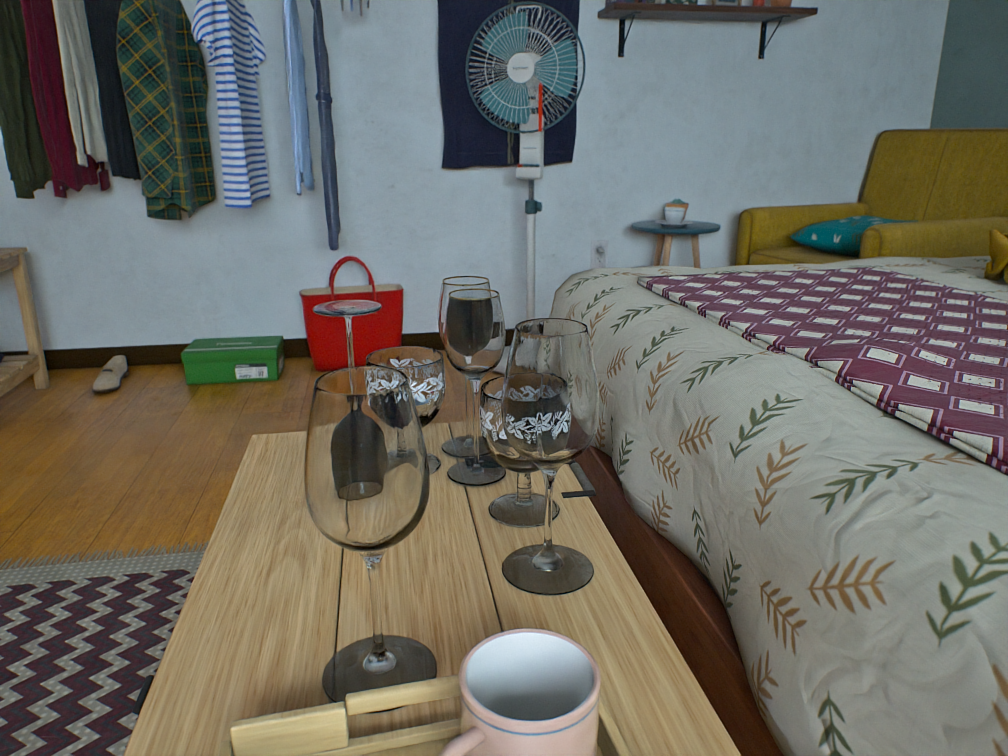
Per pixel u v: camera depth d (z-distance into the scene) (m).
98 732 1.123
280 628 0.635
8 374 2.428
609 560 0.734
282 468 0.940
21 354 2.845
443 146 2.883
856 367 0.707
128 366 2.920
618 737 0.477
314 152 2.814
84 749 1.092
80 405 2.500
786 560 0.575
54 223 2.740
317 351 2.800
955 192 2.750
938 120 3.129
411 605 0.665
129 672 1.250
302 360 2.987
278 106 2.747
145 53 2.125
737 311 0.954
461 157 2.818
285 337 3.001
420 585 0.695
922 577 0.459
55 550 1.625
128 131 2.372
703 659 0.774
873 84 3.086
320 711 0.481
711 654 0.753
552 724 0.396
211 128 2.732
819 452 0.602
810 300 1.024
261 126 2.645
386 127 2.829
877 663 0.466
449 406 2.476
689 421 0.767
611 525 1.078
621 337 1.012
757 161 3.103
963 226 2.466
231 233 2.851
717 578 0.699
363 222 2.918
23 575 1.526
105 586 1.489
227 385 2.693
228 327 2.953
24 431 2.281
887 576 0.476
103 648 1.309
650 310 1.033
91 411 2.445
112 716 1.155
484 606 0.663
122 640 1.330
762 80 3.007
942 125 3.108
